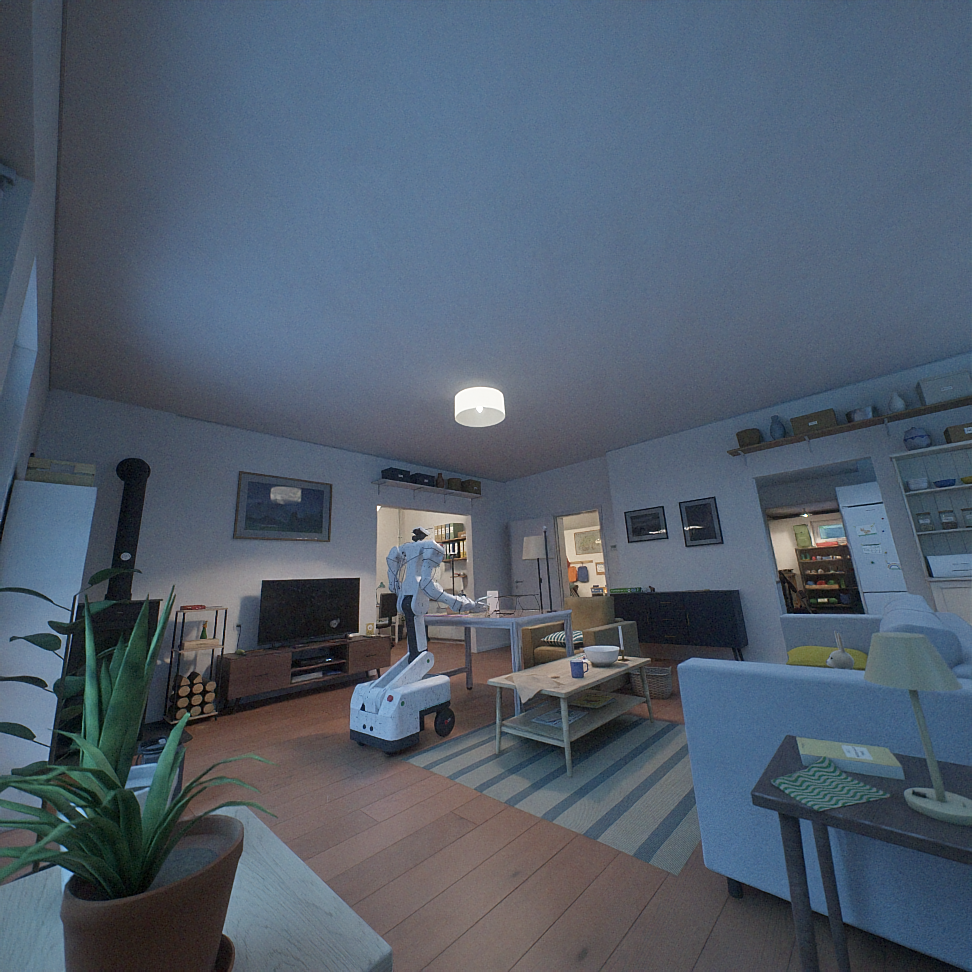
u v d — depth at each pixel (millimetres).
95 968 365
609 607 4144
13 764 2050
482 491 7354
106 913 369
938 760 1071
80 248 2219
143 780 698
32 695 2136
